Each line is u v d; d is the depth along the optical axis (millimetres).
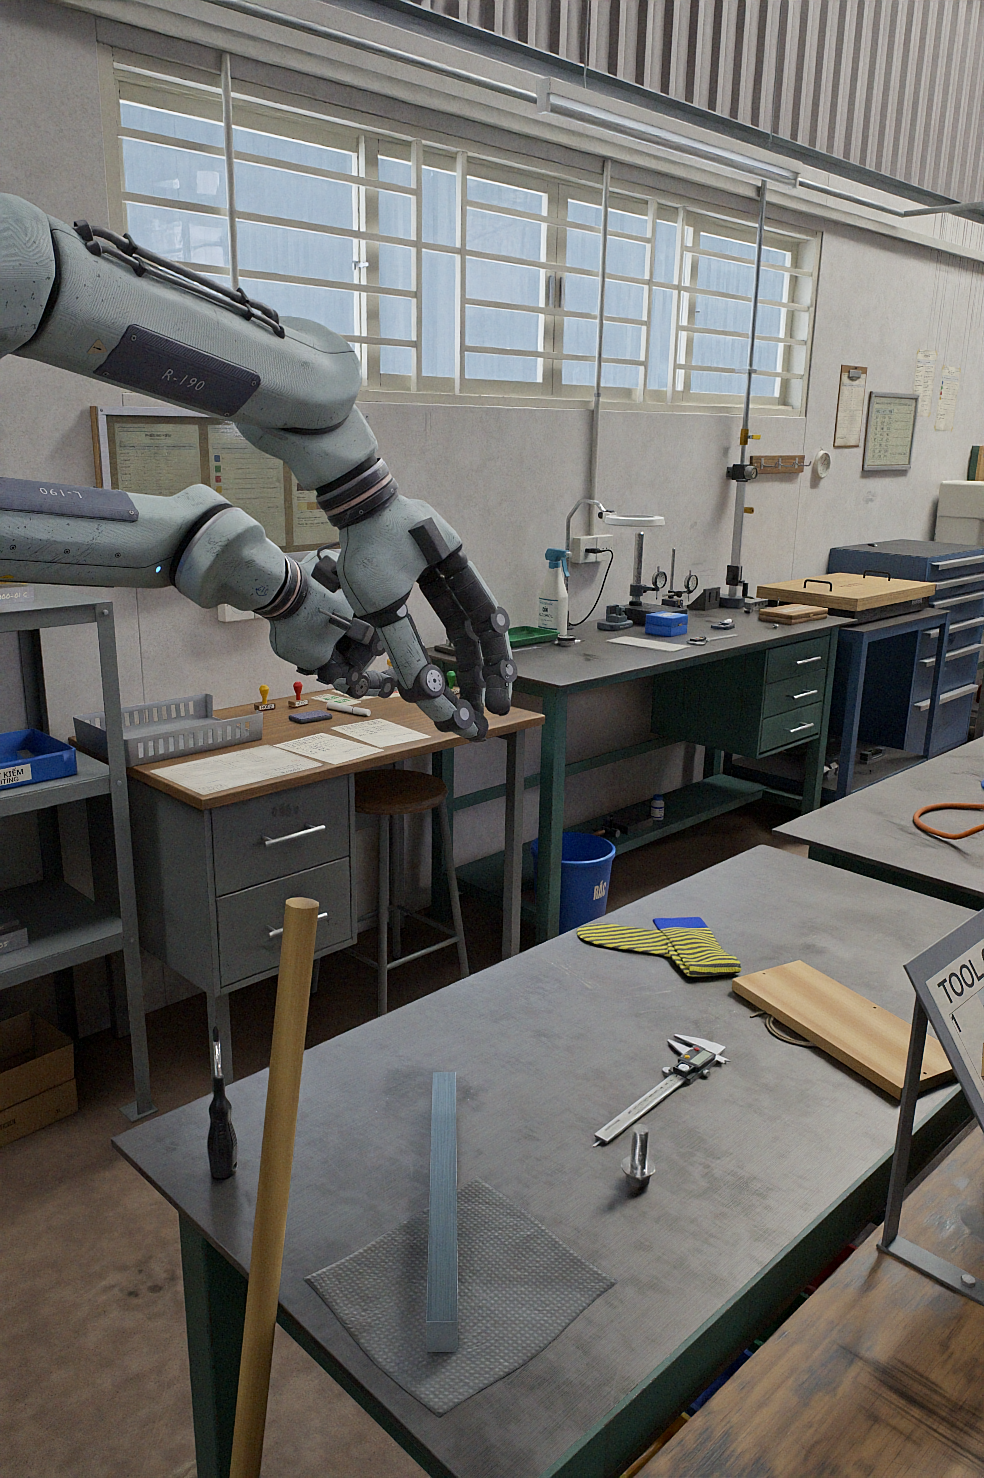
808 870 1795
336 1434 1681
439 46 2877
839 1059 1250
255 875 2312
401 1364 836
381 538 820
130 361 645
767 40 4042
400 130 2858
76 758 2321
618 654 3237
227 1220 985
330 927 2491
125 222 2482
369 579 815
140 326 634
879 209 4469
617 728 4041
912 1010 1364
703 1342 812
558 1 3314
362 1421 1703
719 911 1636
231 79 2512
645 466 3838
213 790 2195
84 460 2446
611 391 3711
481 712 919
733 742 3778
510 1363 839
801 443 4520
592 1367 837
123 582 864
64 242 586
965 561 4747
